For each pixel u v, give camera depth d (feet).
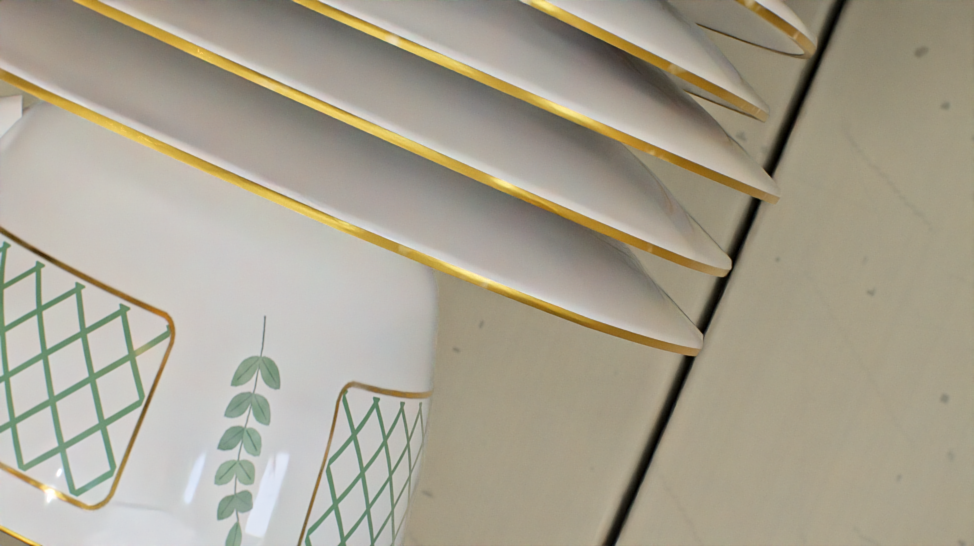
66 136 0.985
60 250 0.956
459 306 1.477
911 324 1.397
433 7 0.868
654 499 1.439
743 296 1.427
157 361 0.942
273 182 0.833
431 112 0.865
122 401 0.939
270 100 0.885
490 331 1.471
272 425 0.958
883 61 1.406
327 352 0.974
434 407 1.480
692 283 1.436
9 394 0.944
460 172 0.854
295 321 0.965
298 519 0.973
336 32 0.881
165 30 0.830
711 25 1.167
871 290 1.405
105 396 0.939
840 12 1.422
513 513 1.464
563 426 1.456
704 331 1.481
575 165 0.915
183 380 0.943
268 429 0.957
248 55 0.831
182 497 0.944
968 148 1.390
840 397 1.408
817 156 1.416
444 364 1.479
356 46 0.878
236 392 0.951
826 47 1.422
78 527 0.936
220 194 0.964
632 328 0.929
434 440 1.479
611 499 1.447
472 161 0.855
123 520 0.938
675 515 1.435
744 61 1.430
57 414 0.939
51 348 0.943
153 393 0.941
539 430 1.460
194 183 0.964
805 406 1.414
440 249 0.856
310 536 0.979
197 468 0.946
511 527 1.464
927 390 1.393
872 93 1.407
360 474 0.995
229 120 0.855
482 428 1.471
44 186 0.973
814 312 1.414
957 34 1.394
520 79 0.859
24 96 1.568
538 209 0.951
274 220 0.968
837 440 1.408
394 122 0.843
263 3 0.875
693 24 0.986
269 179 0.832
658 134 0.902
